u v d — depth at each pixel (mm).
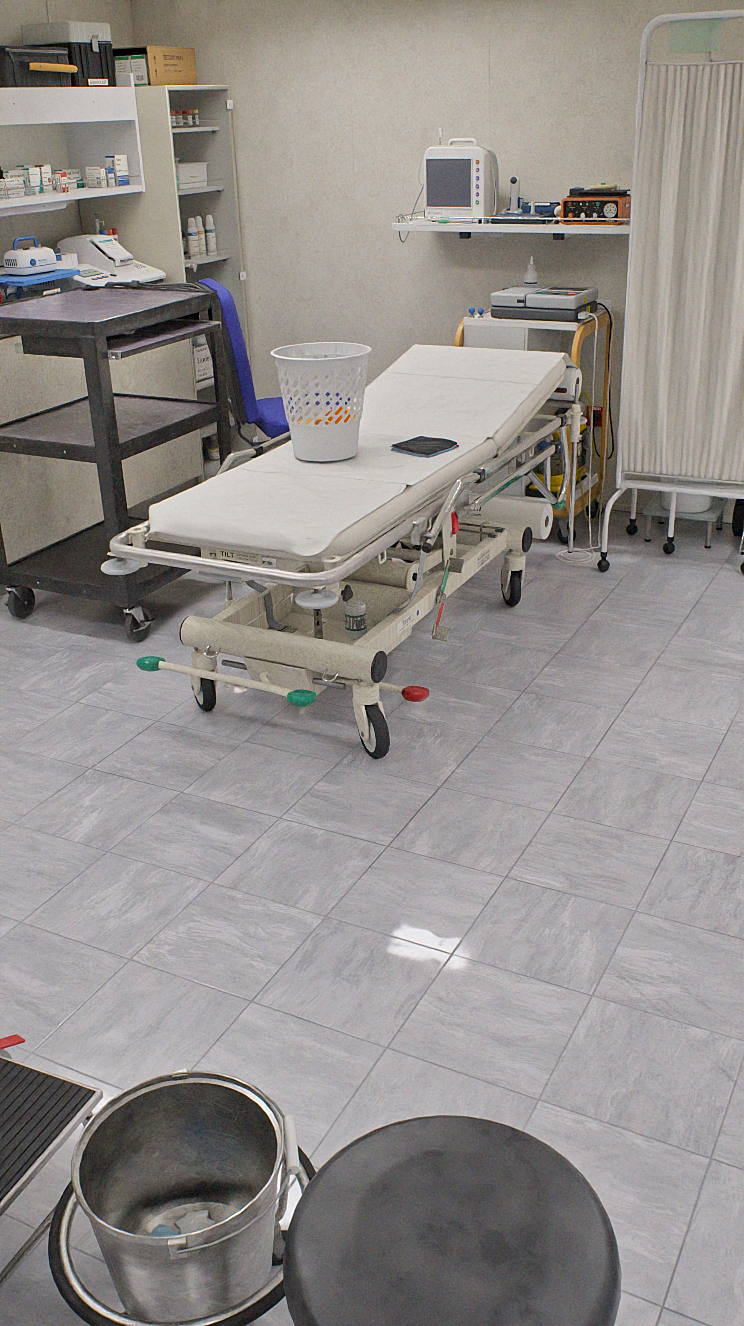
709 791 3040
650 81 3896
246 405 4864
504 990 2386
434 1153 1327
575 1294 1171
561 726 3382
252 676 3373
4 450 3894
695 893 2654
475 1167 1308
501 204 4844
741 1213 1893
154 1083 1747
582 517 5062
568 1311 1156
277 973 2456
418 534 3137
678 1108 2093
